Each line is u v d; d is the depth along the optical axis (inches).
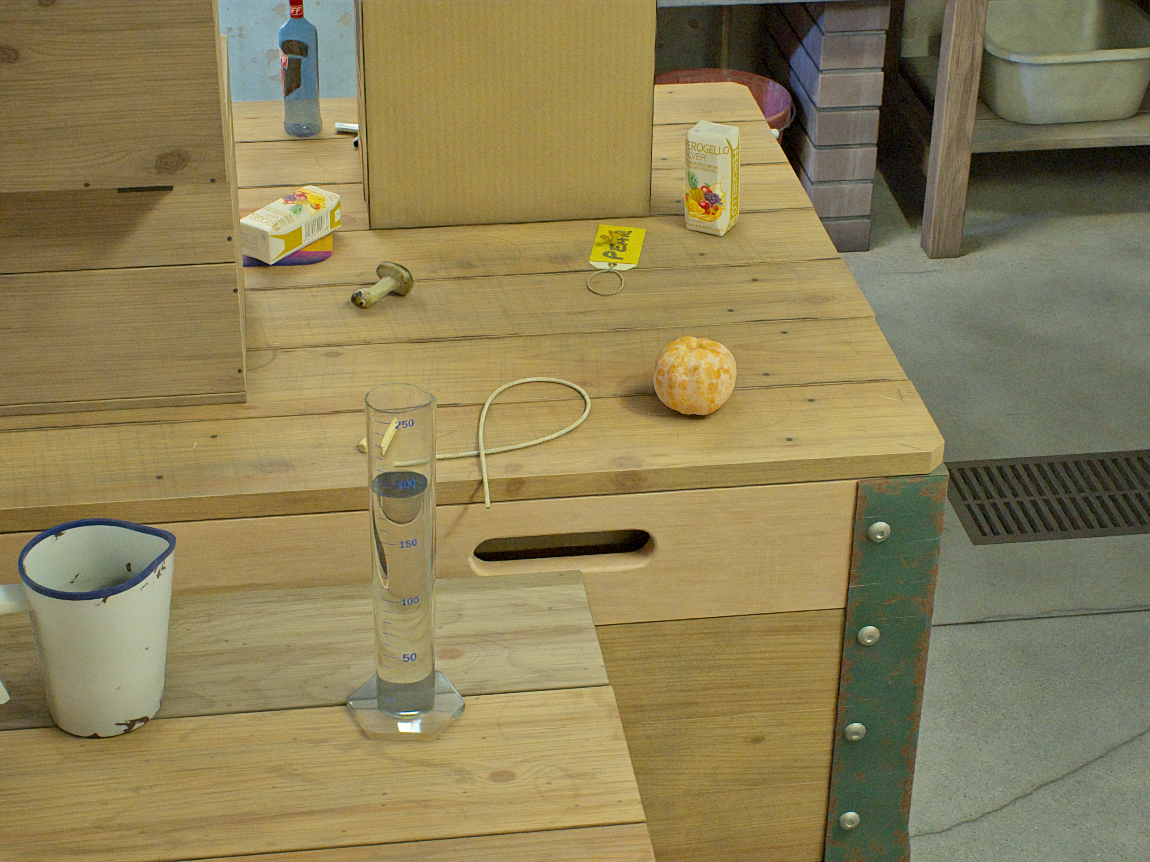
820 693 72.83
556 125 80.83
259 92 145.28
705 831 75.19
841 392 71.68
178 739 59.57
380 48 78.40
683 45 171.56
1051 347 146.24
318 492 66.23
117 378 69.54
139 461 67.42
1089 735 110.58
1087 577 122.65
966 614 119.41
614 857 55.66
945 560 123.97
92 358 69.07
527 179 81.76
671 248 80.92
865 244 158.56
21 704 60.83
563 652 63.22
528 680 62.05
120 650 58.19
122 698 59.03
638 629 70.48
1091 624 118.94
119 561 60.44
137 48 59.80
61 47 59.46
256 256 79.00
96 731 59.38
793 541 69.54
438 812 57.09
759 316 76.28
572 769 58.66
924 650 72.36
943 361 144.37
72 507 65.32
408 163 80.76
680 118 91.78
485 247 80.81
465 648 63.33
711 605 70.36
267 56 144.10
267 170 86.64
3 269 67.14
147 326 68.77
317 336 74.62
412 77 79.10
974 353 145.38
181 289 68.30
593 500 67.73
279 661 62.69
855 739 73.64
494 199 81.98
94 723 59.22
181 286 68.24
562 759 59.02
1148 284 154.57
